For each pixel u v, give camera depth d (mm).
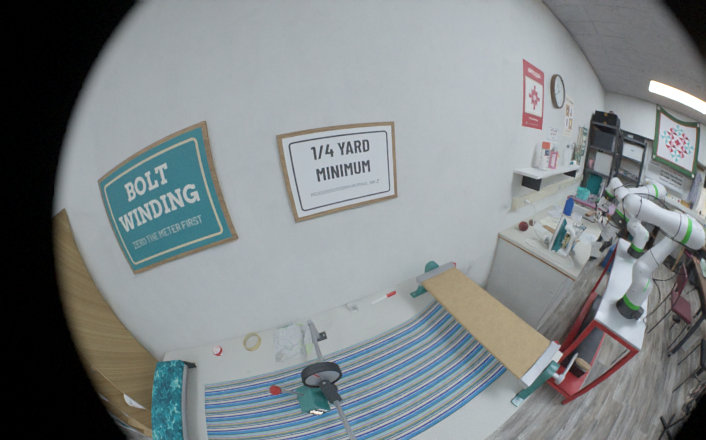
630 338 463
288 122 494
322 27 397
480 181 1015
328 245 729
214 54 274
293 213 604
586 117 1684
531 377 403
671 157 1224
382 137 651
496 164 1031
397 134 686
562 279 971
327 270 770
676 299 612
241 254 564
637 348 401
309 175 584
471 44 644
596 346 925
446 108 734
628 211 551
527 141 1114
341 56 474
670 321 775
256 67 369
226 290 569
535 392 957
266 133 474
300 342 680
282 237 625
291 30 359
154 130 255
